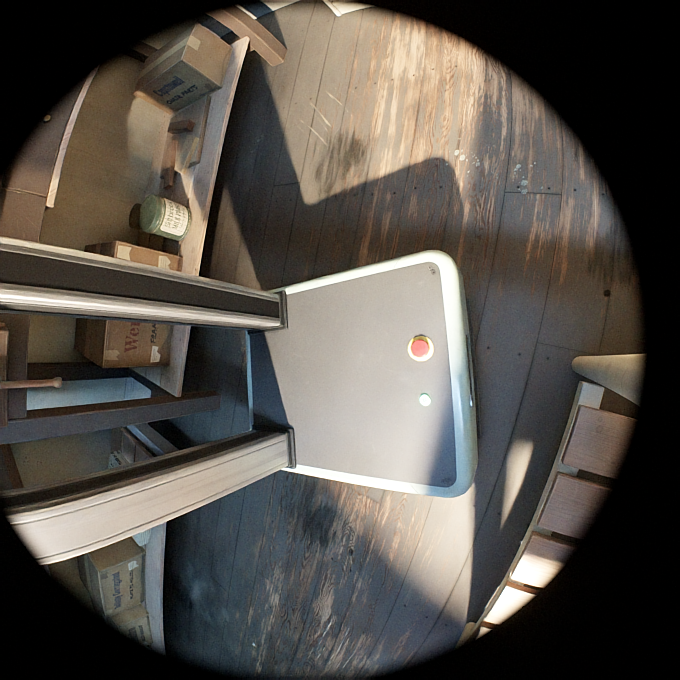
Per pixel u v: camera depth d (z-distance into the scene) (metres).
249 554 1.186
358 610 0.890
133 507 0.420
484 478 0.709
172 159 1.176
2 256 0.312
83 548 0.352
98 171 1.218
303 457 0.718
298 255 1.070
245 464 0.612
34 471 1.236
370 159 0.911
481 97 0.711
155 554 1.236
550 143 0.619
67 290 0.378
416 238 0.827
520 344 0.675
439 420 0.541
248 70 1.274
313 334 0.710
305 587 1.017
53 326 1.221
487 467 0.706
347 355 0.656
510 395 0.684
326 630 0.957
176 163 1.145
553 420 0.627
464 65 0.728
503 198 0.695
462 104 0.743
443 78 0.769
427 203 0.809
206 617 1.374
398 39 0.844
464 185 0.750
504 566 0.660
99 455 1.498
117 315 0.488
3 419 0.575
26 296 0.336
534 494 0.639
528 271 0.665
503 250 0.698
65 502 0.350
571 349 0.610
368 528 0.887
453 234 0.769
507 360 0.691
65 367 1.219
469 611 0.693
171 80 1.027
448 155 0.772
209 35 0.942
